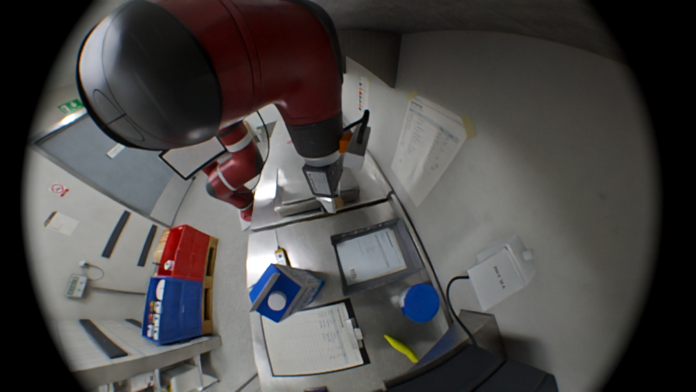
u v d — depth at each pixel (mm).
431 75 185
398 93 313
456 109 172
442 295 305
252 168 452
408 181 415
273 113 2199
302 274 291
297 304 208
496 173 138
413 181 387
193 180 2167
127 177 677
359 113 668
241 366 569
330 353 250
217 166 392
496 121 112
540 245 75
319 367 223
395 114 370
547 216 67
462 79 132
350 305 334
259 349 243
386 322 299
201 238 1078
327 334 285
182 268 730
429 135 267
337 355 246
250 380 265
